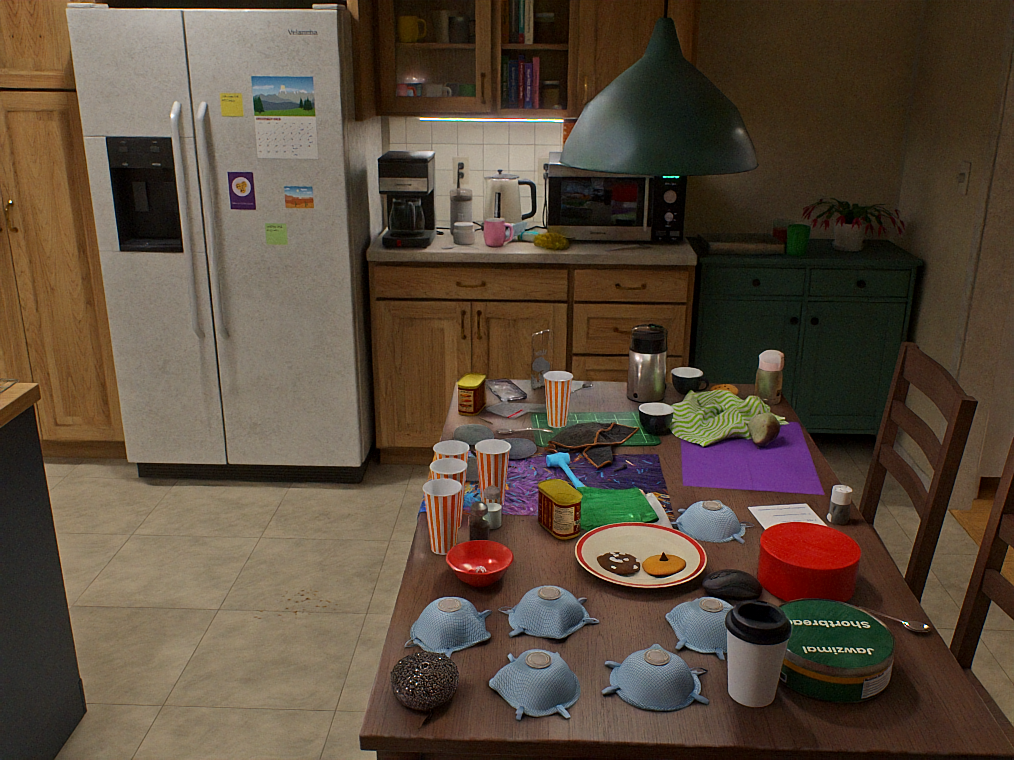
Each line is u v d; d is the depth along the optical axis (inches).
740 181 161.65
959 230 137.90
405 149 161.64
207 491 148.29
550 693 55.02
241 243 136.38
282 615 116.66
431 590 66.94
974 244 131.99
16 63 135.68
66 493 147.35
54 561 92.55
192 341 141.51
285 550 131.42
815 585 64.73
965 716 54.80
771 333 153.37
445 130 160.37
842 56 154.55
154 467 150.96
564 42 155.04
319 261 136.82
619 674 57.26
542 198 163.50
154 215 139.91
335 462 147.13
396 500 145.80
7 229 143.59
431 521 70.71
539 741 52.75
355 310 140.96
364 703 101.35
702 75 67.82
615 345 145.97
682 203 144.86
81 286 146.02
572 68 145.12
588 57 143.77
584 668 58.76
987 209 129.24
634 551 71.82
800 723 54.15
